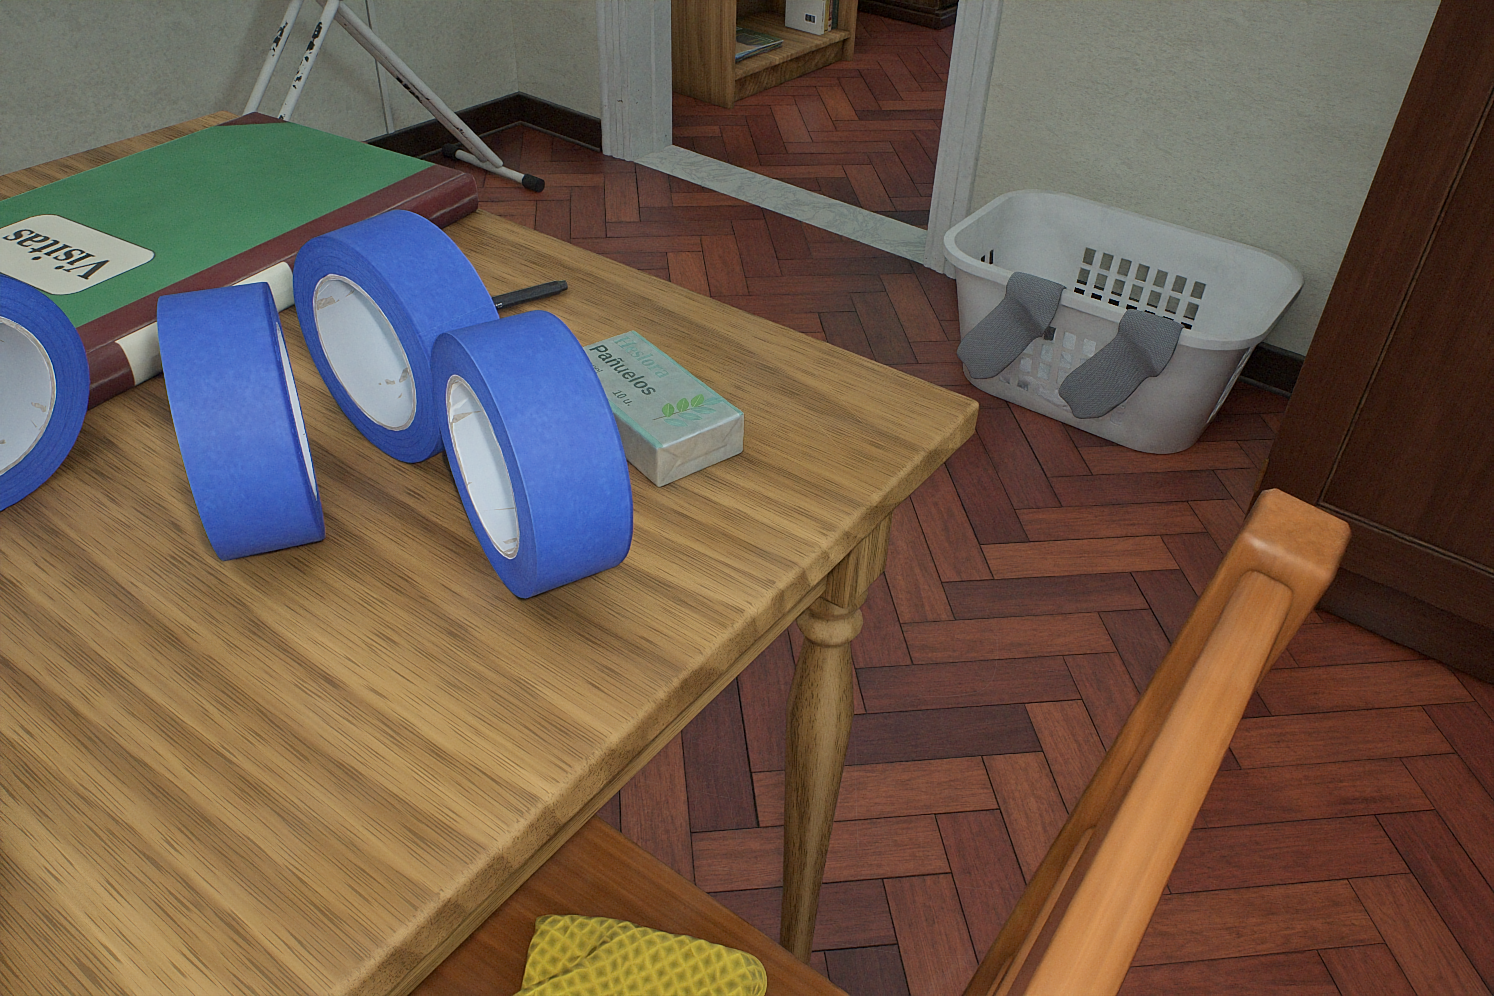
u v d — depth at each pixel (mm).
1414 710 1464
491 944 682
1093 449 1905
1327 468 1456
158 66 2241
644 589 514
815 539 545
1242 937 1203
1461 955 1194
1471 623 1467
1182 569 1669
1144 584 1641
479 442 522
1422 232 1262
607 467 450
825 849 868
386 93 2659
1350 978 1170
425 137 2793
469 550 531
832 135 3015
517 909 701
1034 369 1931
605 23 2667
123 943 372
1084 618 1581
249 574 514
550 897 708
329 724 447
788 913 920
